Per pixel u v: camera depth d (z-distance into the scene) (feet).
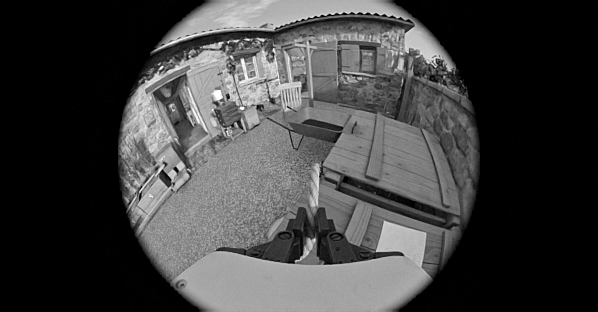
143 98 3.001
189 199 4.844
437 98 2.148
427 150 1.703
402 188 1.280
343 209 1.256
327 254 0.202
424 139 1.977
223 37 6.155
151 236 2.535
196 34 3.549
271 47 10.761
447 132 1.629
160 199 4.208
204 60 6.101
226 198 4.904
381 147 1.853
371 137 2.187
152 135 4.618
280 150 7.077
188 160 7.653
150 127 4.303
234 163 6.663
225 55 7.451
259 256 0.169
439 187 1.069
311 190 0.367
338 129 5.875
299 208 0.349
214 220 4.051
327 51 8.743
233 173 6.060
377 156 1.710
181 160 6.391
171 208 4.295
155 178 4.556
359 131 2.377
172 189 5.413
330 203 1.337
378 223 1.045
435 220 0.941
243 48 8.249
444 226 0.791
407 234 0.838
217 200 4.824
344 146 2.062
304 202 1.389
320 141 7.300
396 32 4.264
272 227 2.865
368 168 1.564
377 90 9.171
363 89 9.933
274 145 7.515
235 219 4.129
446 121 1.655
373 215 1.128
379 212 1.136
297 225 0.252
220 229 3.761
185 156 7.763
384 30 4.802
